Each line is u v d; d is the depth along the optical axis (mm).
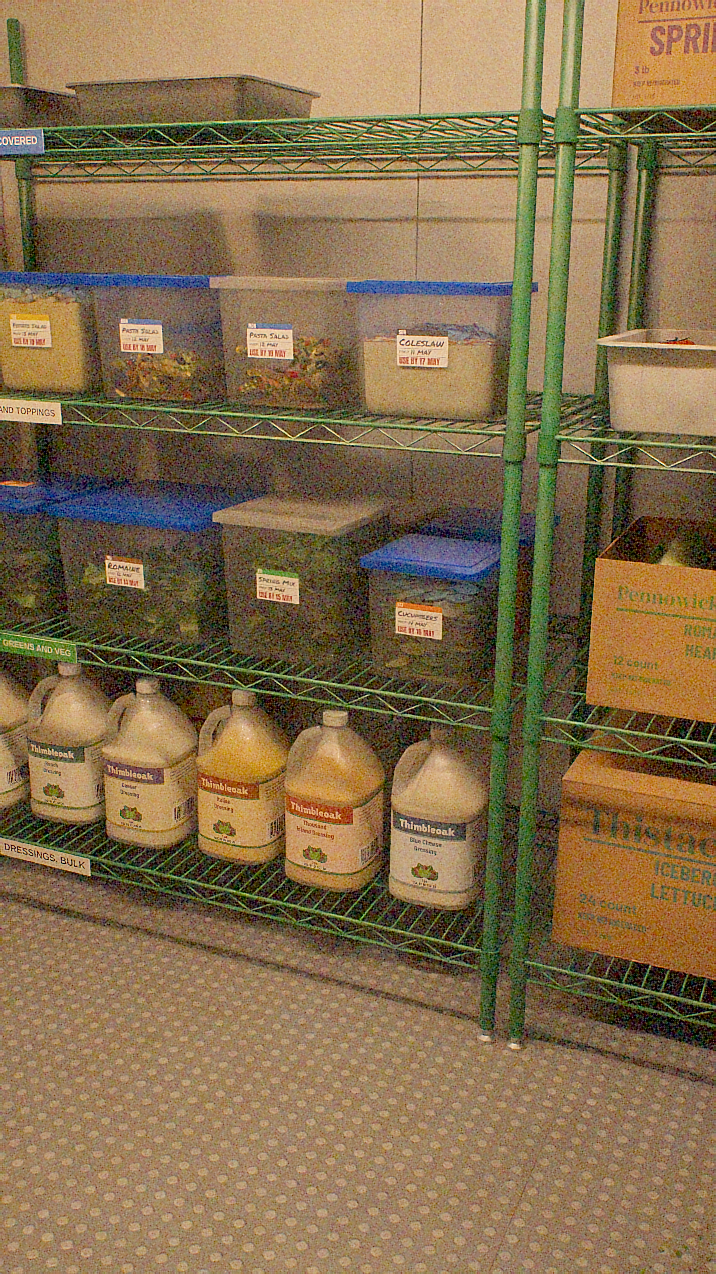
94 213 2402
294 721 2542
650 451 2093
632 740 1960
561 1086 1822
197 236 2326
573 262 2058
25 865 2457
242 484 2436
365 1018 1979
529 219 1545
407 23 2061
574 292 2071
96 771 2247
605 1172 1652
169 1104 1773
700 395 1572
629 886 1817
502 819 1802
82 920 2258
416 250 2164
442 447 2244
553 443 1608
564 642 2252
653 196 1979
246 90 1726
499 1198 1604
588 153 2001
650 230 1995
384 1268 1491
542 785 2351
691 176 1948
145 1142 1697
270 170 2231
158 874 2095
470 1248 1523
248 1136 1711
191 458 2467
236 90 1716
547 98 2003
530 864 1802
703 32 1451
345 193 2185
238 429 2405
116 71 2300
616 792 1786
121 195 2367
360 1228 1552
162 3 2226
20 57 2347
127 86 1780
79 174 2392
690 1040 1933
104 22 2282
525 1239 1538
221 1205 1587
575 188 2024
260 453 2400
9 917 2265
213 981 2074
